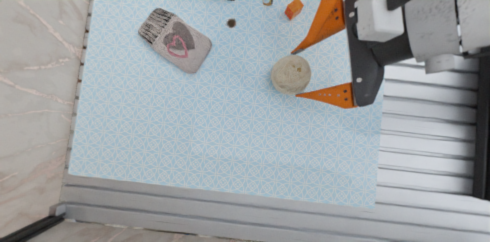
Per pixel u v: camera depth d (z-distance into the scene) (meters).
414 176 0.338
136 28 0.348
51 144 0.312
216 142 0.339
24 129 0.271
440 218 0.335
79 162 0.337
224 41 0.347
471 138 0.341
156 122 0.340
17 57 0.253
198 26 0.348
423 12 0.137
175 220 0.336
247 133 0.339
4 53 0.239
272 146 0.338
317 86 0.343
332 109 0.341
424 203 0.336
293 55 0.285
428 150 0.340
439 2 0.130
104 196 0.338
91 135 0.340
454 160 0.340
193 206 0.337
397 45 0.161
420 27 0.141
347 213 0.336
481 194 0.324
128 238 0.308
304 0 0.350
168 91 0.343
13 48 0.248
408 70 0.347
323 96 0.245
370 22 0.128
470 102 0.344
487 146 0.324
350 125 0.340
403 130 0.342
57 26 0.301
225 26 0.348
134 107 0.342
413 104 0.344
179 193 0.338
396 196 0.337
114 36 0.348
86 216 0.336
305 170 0.336
